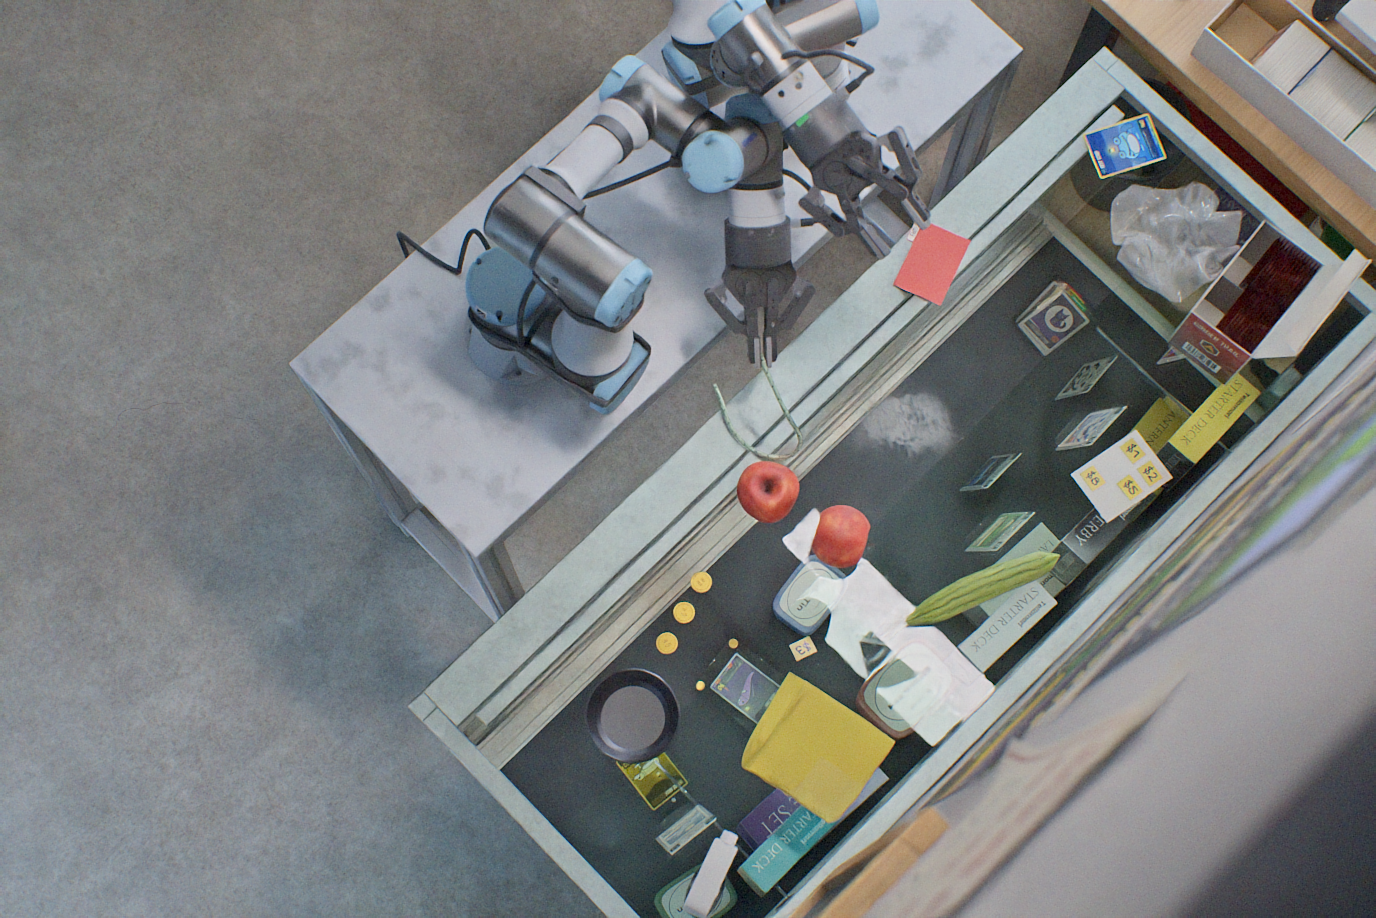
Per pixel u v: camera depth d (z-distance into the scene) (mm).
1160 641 1163
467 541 2511
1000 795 1129
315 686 3429
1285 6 2664
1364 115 2628
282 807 3384
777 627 3048
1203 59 2701
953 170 3046
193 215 3617
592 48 3689
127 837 3372
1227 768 518
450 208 3620
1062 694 1571
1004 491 3095
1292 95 2634
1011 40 2661
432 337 2570
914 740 3011
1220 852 425
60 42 3691
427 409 2549
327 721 3416
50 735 3410
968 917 758
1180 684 828
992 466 3038
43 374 3551
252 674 3433
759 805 2826
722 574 3066
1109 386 3133
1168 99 3305
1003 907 686
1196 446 2674
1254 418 3125
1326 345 3017
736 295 2396
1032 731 1543
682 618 2494
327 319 3574
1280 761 458
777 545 3076
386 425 2544
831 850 2979
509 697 2482
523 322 2375
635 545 2524
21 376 3550
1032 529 3082
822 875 2434
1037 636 3046
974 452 3109
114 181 3631
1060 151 2648
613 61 3683
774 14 2262
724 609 3054
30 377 3549
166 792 3389
